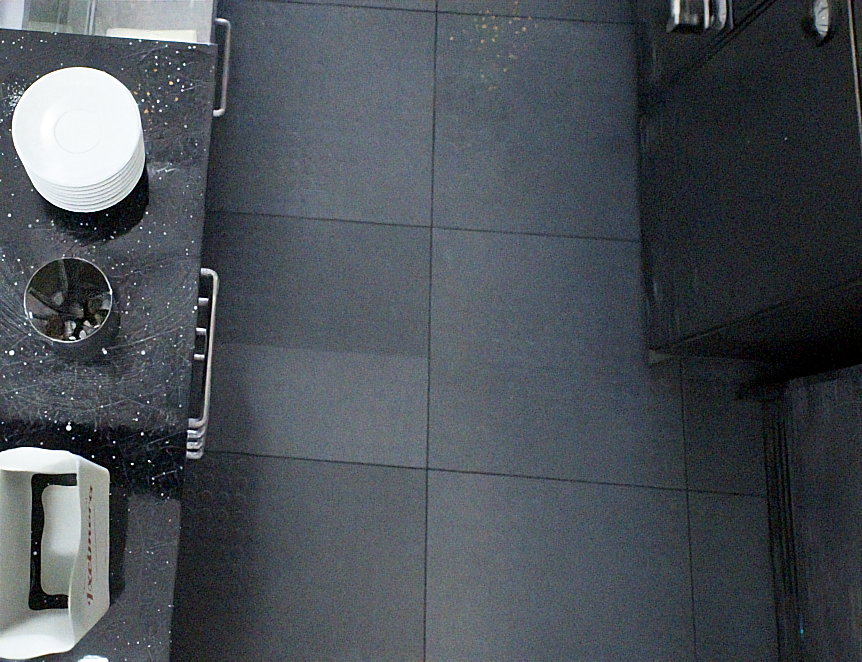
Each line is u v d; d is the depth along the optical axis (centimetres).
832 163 118.6
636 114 188.1
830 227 117.9
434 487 170.7
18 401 81.2
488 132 187.2
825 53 121.7
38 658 76.2
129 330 82.7
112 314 76.3
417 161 185.8
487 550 168.0
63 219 85.2
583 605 165.8
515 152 186.2
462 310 178.6
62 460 60.0
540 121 187.8
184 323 82.8
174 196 85.7
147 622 76.9
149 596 77.3
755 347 154.3
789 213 126.5
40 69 88.7
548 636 164.6
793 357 159.6
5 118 87.5
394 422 173.5
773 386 163.3
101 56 89.0
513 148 186.4
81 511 58.6
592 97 189.0
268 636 164.6
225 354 176.6
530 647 164.2
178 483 79.5
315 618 165.3
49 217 85.2
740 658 163.8
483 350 176.7
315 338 177.3
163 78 88.5
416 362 176.2
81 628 59.6
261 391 174.9
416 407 174.1
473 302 178.9
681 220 155.2
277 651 164.0
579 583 166.7
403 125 187.6
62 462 62.8
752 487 170.7
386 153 186.2
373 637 164.5
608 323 178.0
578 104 188.6
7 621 69.3
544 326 177.8
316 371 175.8
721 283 141.6
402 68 190.6
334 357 176.4
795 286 123.9
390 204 183.7
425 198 183.9
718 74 147.4
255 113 188.3
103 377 81.7
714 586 166.6
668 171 161.0
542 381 175.3
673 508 169.8
